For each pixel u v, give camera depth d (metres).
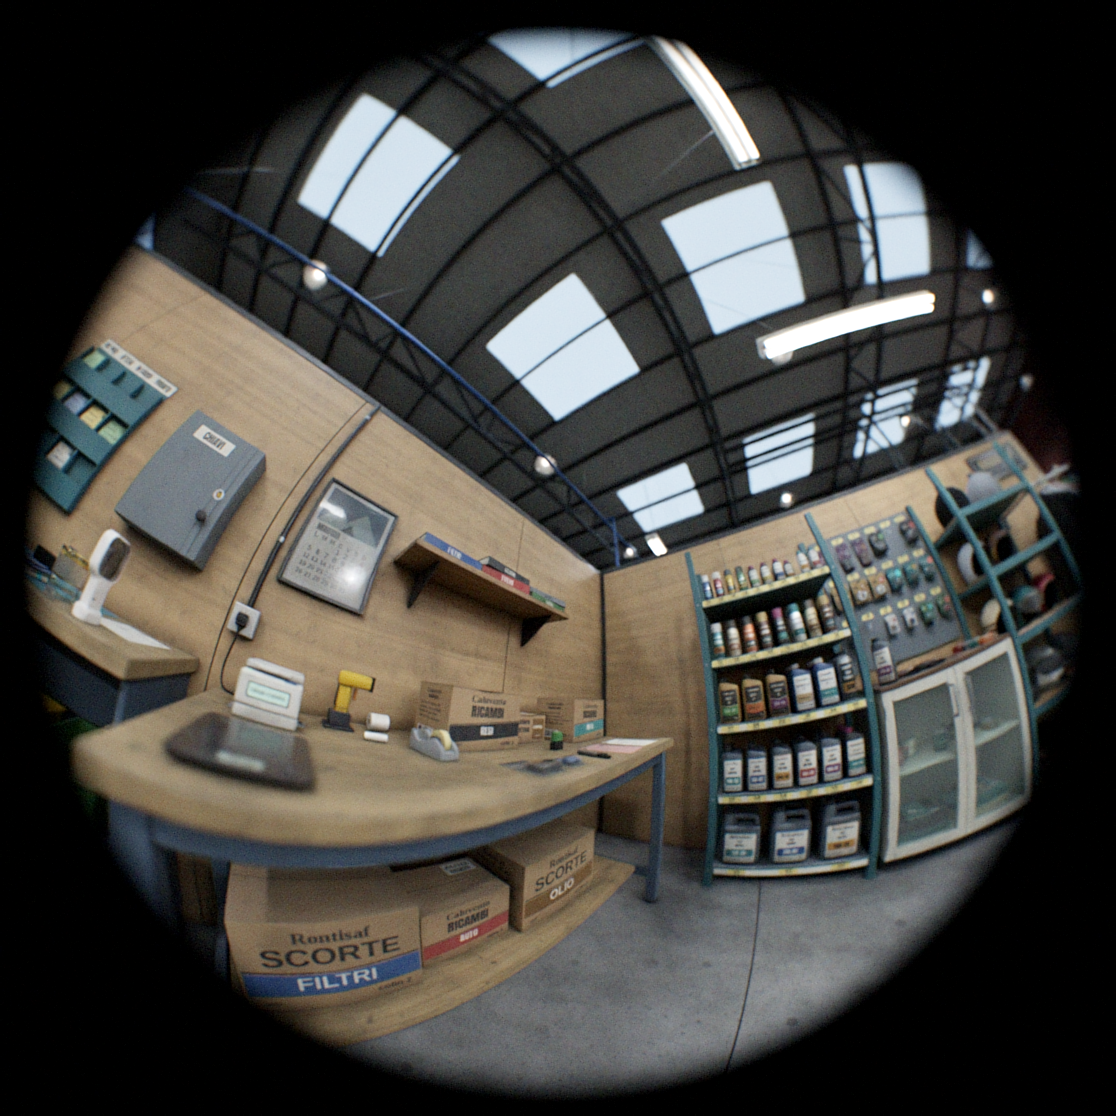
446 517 1.233
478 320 3.644
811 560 1.028
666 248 2.287
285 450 0.639
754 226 1.487
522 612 1.358
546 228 2.207
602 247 2.449
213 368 0.341
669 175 1.161
